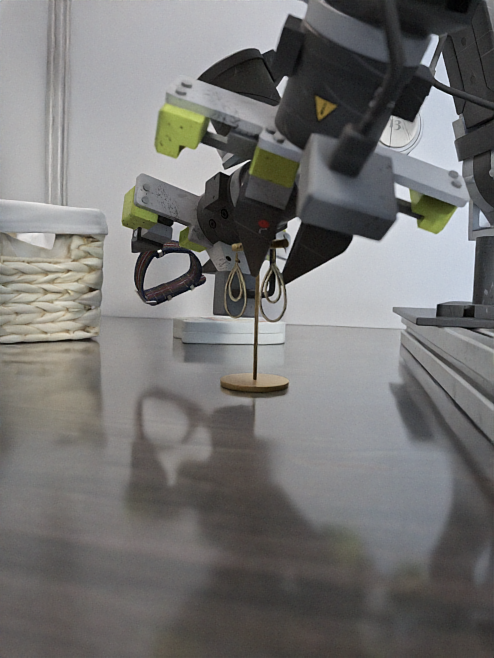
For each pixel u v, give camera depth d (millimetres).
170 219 415
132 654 82
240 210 259
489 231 417
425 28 191
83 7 876
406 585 105
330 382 334
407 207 264
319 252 273
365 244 807
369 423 234
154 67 857
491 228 443
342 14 187
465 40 385
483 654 84
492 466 179
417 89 214
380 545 121
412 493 154
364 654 84
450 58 407
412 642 87
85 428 213
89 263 528
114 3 863
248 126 237
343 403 274
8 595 96
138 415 237
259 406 262
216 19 828
